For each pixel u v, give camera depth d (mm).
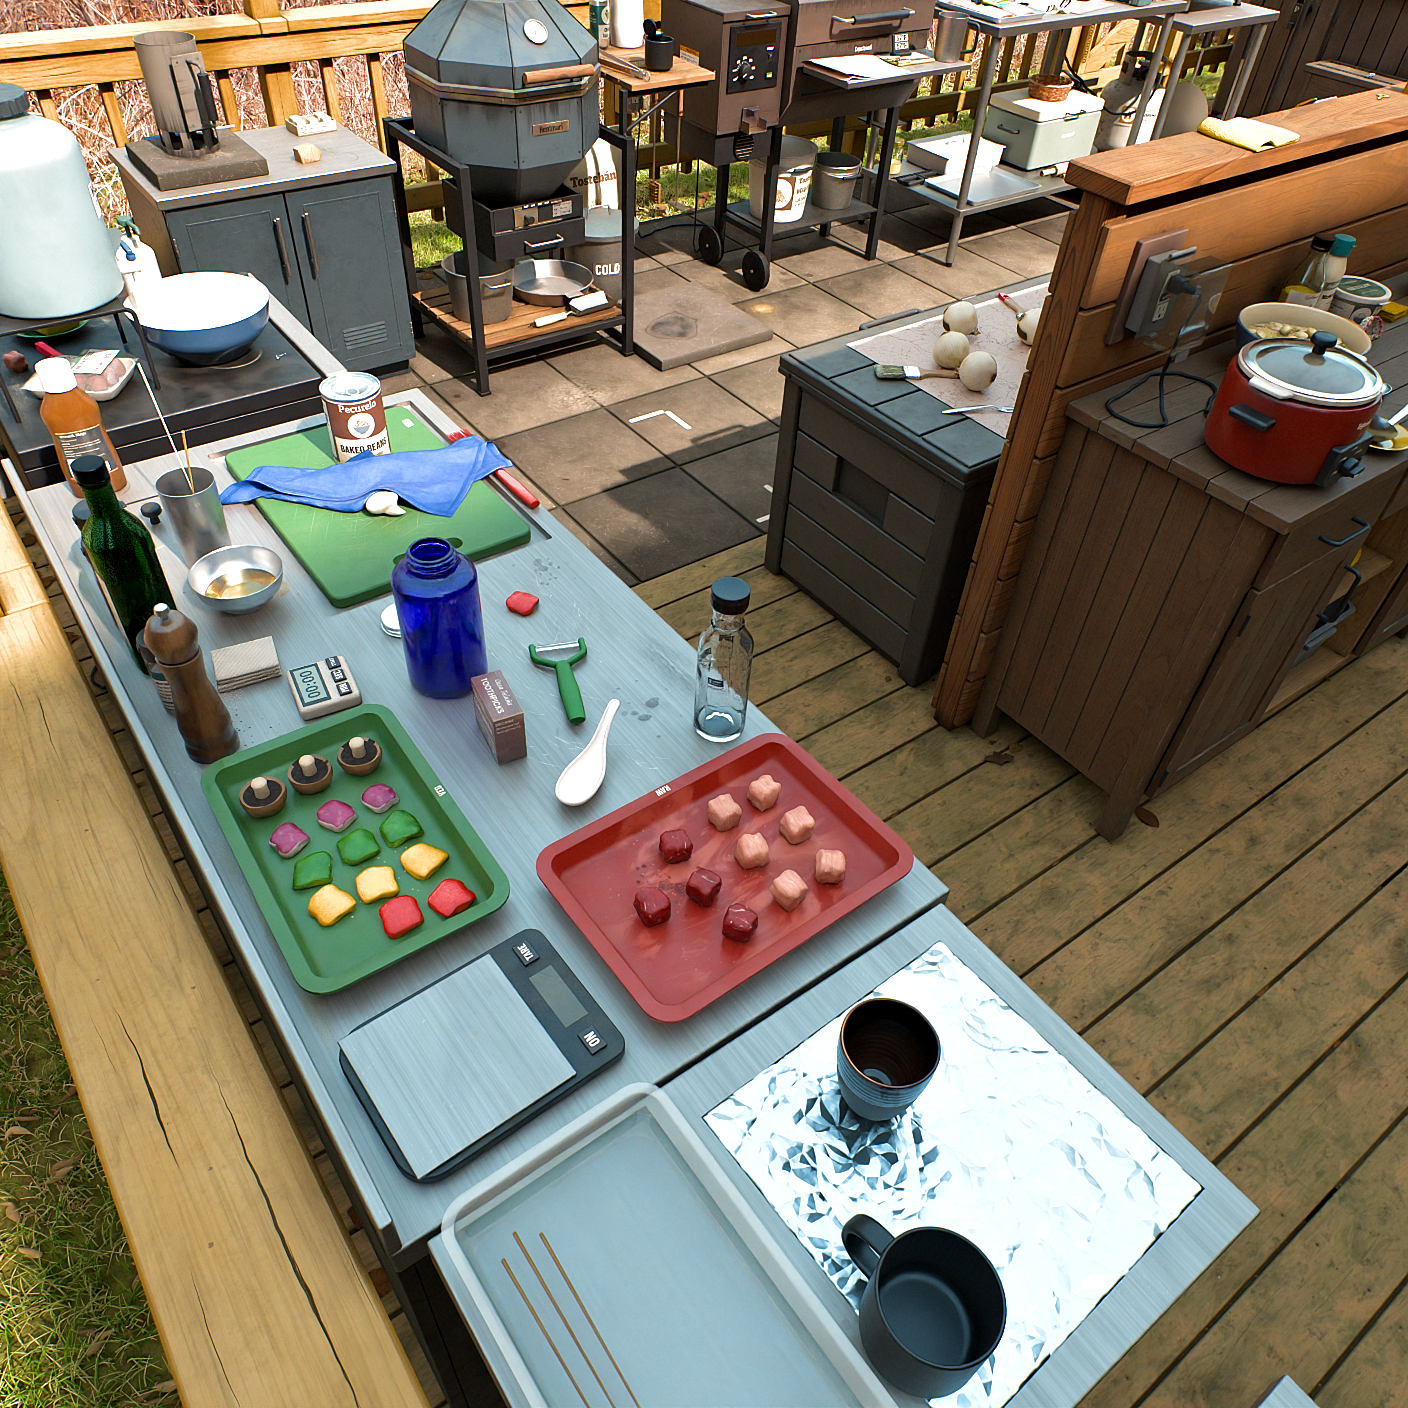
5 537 1442
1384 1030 2028
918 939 1052
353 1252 822
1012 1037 981
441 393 3598
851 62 3741
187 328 1976
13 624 1317
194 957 997
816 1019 983
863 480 2544
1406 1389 1593
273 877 1061
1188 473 1812
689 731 1243
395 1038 927
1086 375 1939
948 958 1038
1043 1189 883
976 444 2284
